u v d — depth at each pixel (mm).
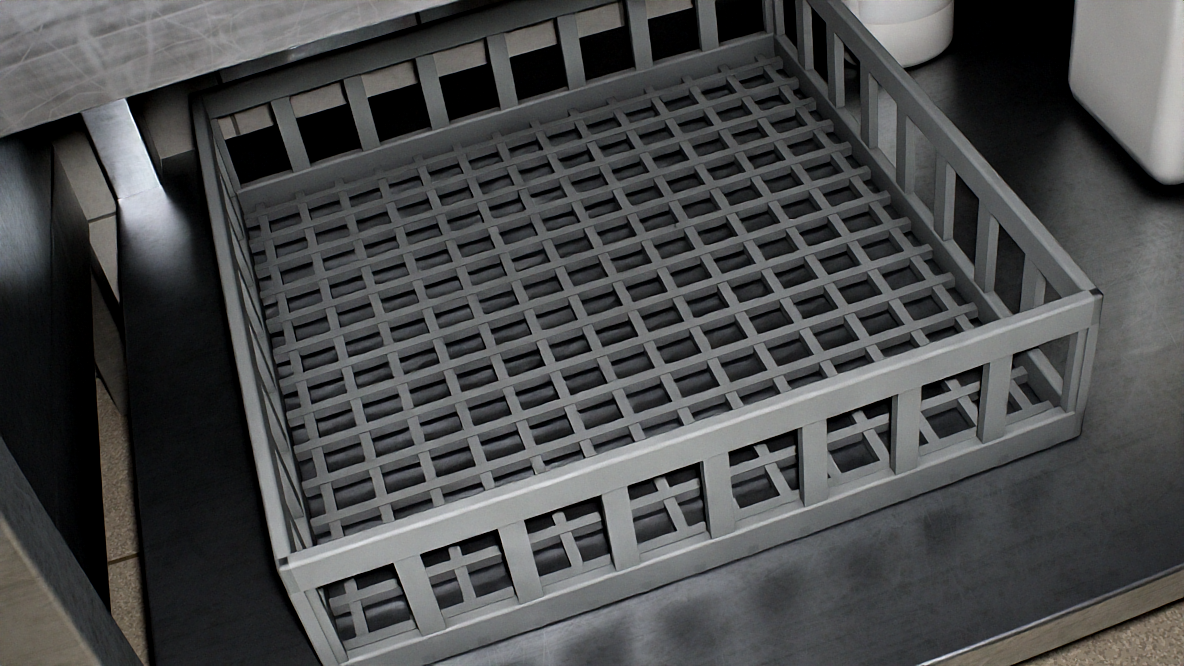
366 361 821
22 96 317
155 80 325
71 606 463
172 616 715
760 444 737
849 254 840
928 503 705
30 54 311
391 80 1054
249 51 328
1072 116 911
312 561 604
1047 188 863
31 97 318
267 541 743
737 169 914
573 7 920
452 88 1022
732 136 939
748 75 980
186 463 791
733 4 1055
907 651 647
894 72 799
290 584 609
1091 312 658
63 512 734
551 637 679
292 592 612
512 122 964
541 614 676
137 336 874
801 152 918
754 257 840
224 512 761
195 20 319
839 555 690
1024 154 889
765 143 915
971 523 693
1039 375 733
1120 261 809
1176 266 800
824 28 1017
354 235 903
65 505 742
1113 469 704
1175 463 701
